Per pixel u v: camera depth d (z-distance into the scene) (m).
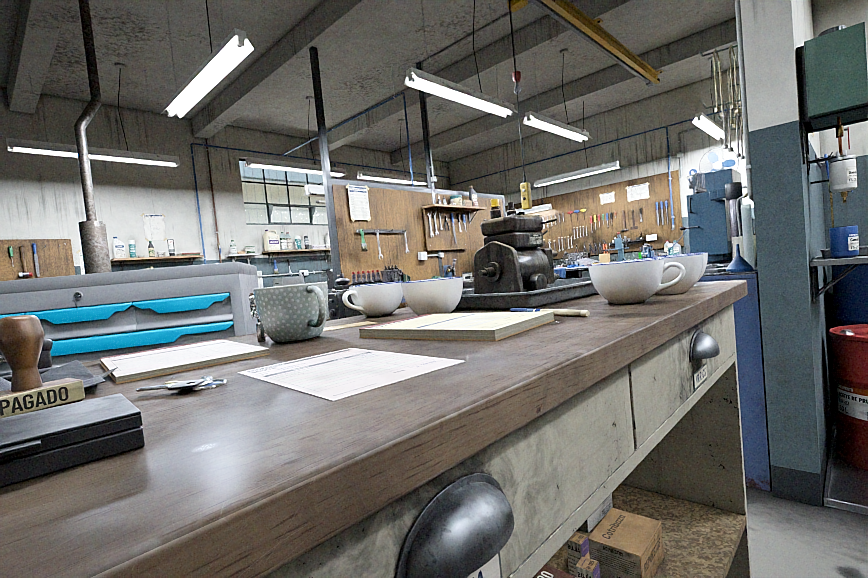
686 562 0.806
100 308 0.893
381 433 0.221
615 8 3.550
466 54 4.530
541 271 0.930
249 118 5.661
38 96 4.078
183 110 3.162
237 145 5.894
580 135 4.906
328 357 0.456
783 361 1.718
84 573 0.130
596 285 0.697
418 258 4.454
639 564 0.734
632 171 6.553
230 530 0.158
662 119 6.213
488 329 0.466
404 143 7.387
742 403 1.859
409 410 0.254
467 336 0.482
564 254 7.220
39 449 0.207
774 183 1.684
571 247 7.270
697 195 3.117
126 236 4.957
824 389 2.054
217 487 0.178
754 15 1.675
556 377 0.330
